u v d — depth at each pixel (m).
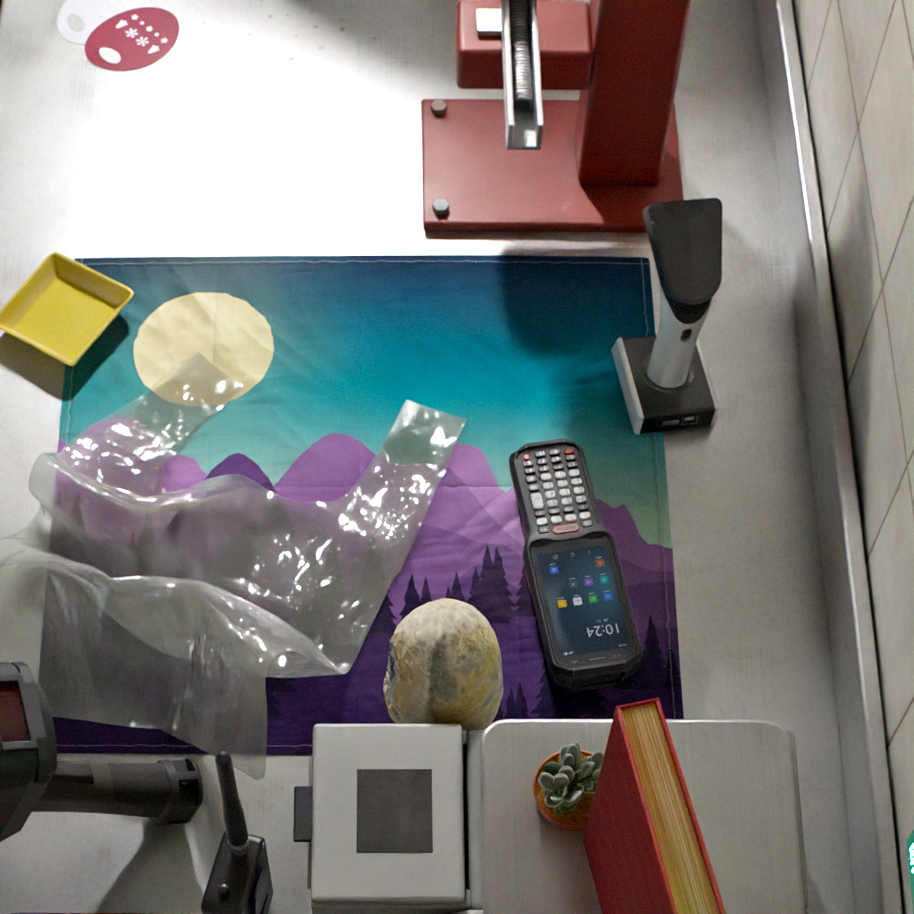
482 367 1.625
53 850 1.465
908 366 1.353
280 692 1.513
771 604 1.545
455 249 1.673
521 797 1.353
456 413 1.608
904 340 1.362
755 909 1.323
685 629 1.536
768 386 1.622
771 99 1.721
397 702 1.421
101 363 1.626
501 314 1.646
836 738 1.502
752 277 1.665
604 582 1.509
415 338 1.636
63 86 1.742
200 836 1.469
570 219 1.671
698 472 1.590
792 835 1.343
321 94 1.738
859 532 1.479
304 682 1.516
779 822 1.347
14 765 1.261
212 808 1.478
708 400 1.586
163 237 1.677
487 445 1.597
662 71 1.554
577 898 1.325
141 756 1.493
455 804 1.363
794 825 1.346
